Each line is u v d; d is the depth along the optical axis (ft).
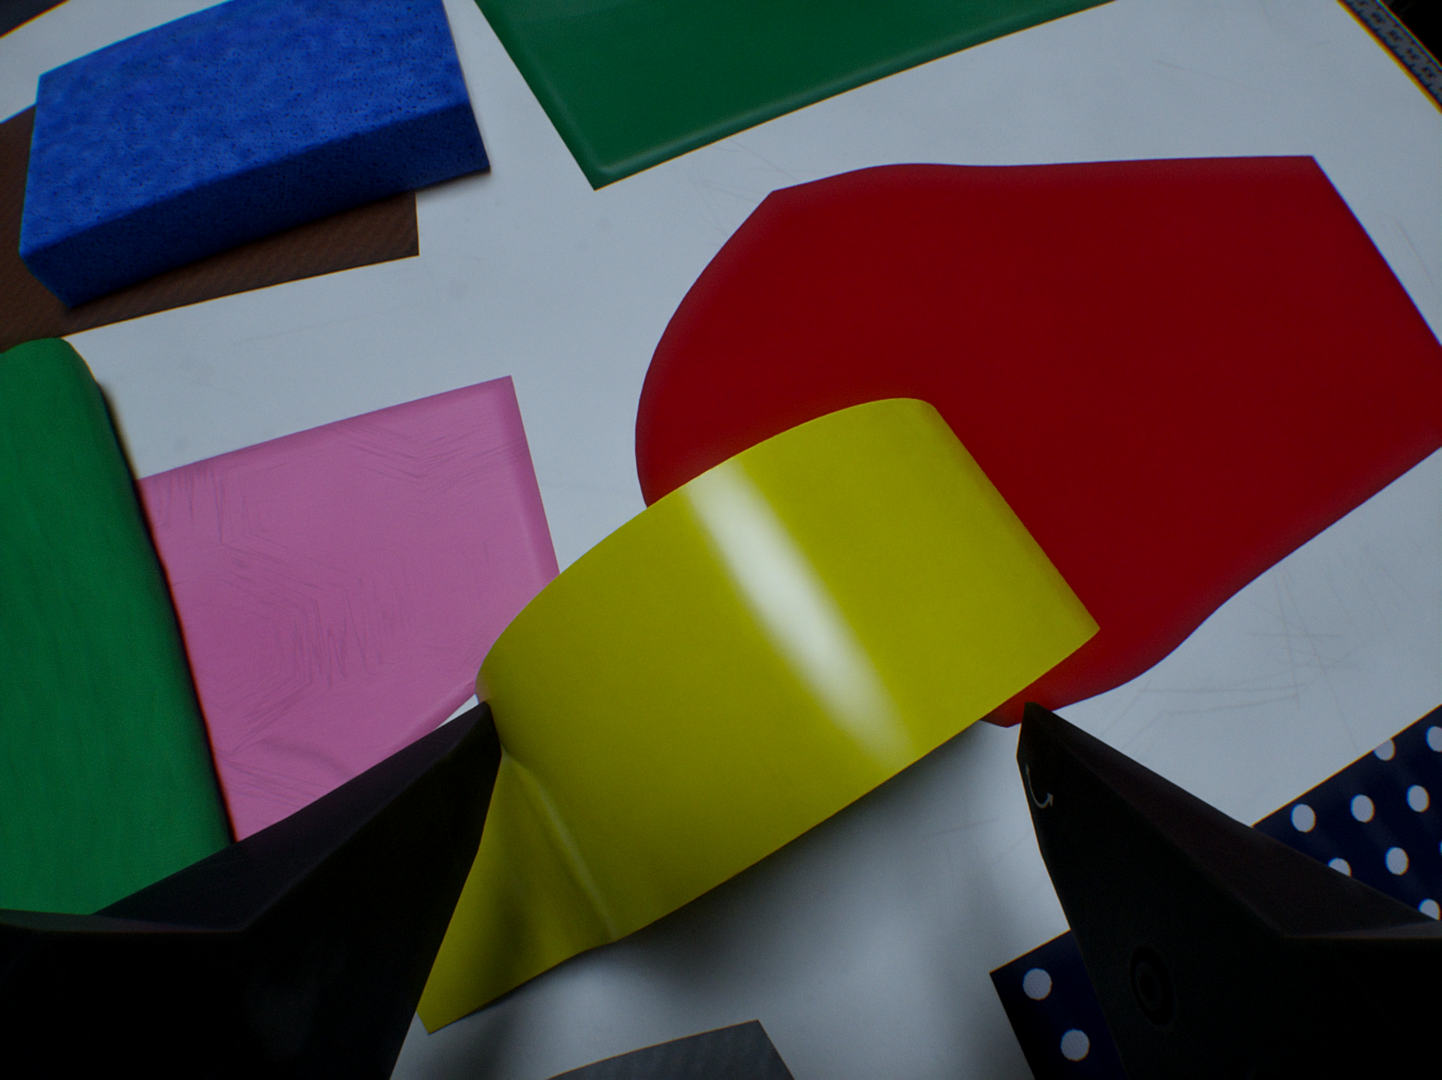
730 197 0.764
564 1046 0.538
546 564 0.645
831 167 0.778
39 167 0.665
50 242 0.641
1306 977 0.209
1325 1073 0.199
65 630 0.573
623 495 0.666
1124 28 0.859
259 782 0.586
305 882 0.256
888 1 0.857
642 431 0.682
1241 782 0.601
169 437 0.675
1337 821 0.591
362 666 0.616
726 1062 0.534
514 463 0.672
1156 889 0.282
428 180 0.752
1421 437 0.699
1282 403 0.706
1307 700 0.622
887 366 0.707
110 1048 0.178
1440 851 0.583
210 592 0.632
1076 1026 0.545
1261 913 0.230
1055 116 0.809
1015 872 0.579
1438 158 0.820
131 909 0.233
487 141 0.782
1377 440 0.697
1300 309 0.739
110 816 0.533
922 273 0.739
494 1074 0.530
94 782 0.546
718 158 0.779
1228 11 0.879
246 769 0.589
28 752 0.555
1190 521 0.667
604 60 0.819
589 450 0.678
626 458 0.676
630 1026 0.543
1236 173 0.792
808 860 0.580
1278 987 0.220
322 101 0.686
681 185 0.767
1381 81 0.856
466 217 0.752
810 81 0.814
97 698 0.564
